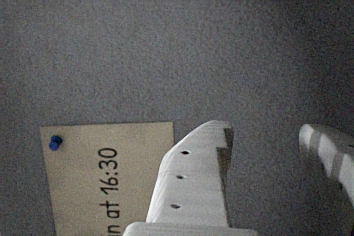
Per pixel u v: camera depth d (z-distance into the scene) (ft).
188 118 1.190
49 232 1.410
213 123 0.403
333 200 0.366
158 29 1.115
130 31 1.128
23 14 1.158
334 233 1.247
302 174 1.198
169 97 1.177
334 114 1.126
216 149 0.360
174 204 0.305
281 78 1.113
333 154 0.350
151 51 1.139
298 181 1.207
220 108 1.166
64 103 1.233
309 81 1.105
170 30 1.112
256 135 1.178
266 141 1.180
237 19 1.077
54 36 1.166
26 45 1.188
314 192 1.212
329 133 0.373
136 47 1.141
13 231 1.432
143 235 0.224
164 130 1.212
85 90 1.208
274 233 1.278
